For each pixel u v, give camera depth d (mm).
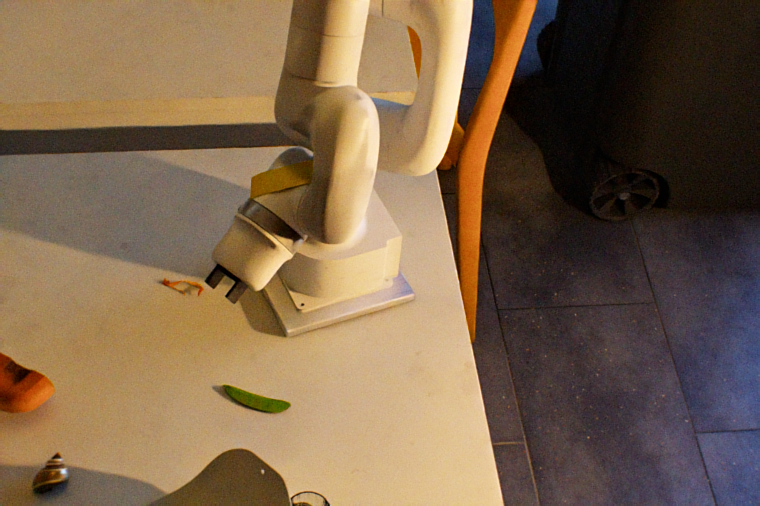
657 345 3128
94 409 2017
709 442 2986
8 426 1992
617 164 3244
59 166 2283
